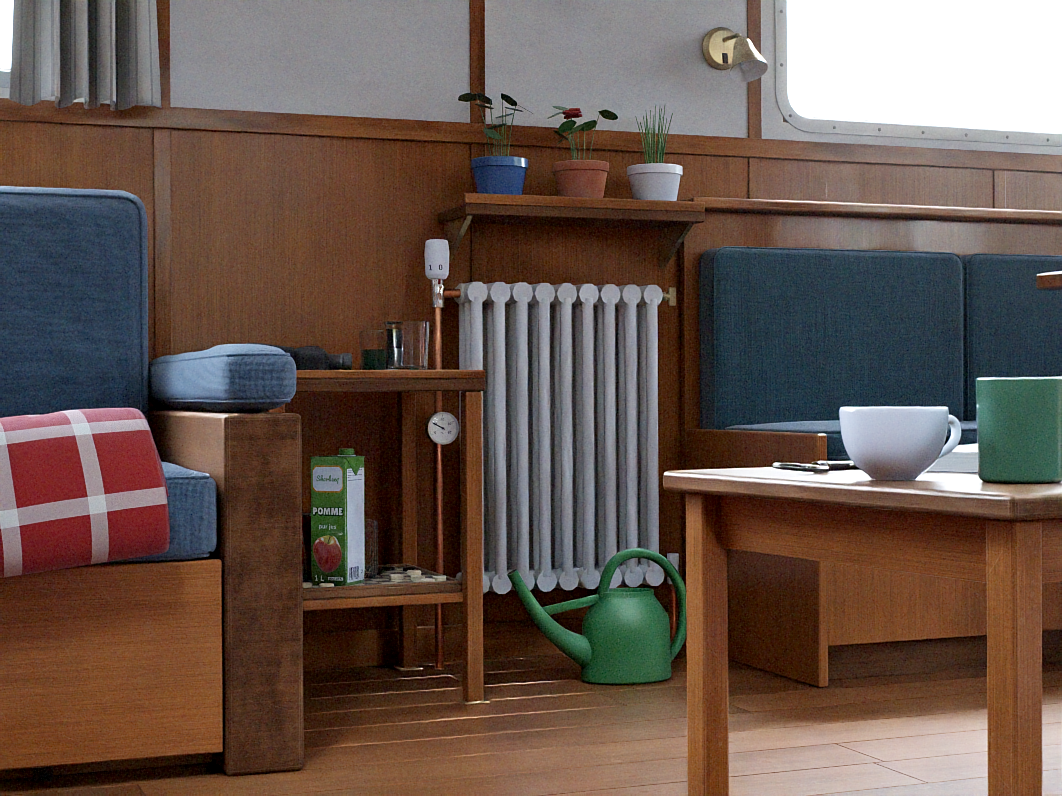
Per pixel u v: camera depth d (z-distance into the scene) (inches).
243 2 125.89
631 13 137.26
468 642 113.21
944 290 142.71
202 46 124.80
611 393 130.84
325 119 127.70
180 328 124.24
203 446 97.61
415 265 130.71
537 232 134.33
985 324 144.26
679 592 123.47
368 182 129.35
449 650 131.22
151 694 90.34
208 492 91.24
